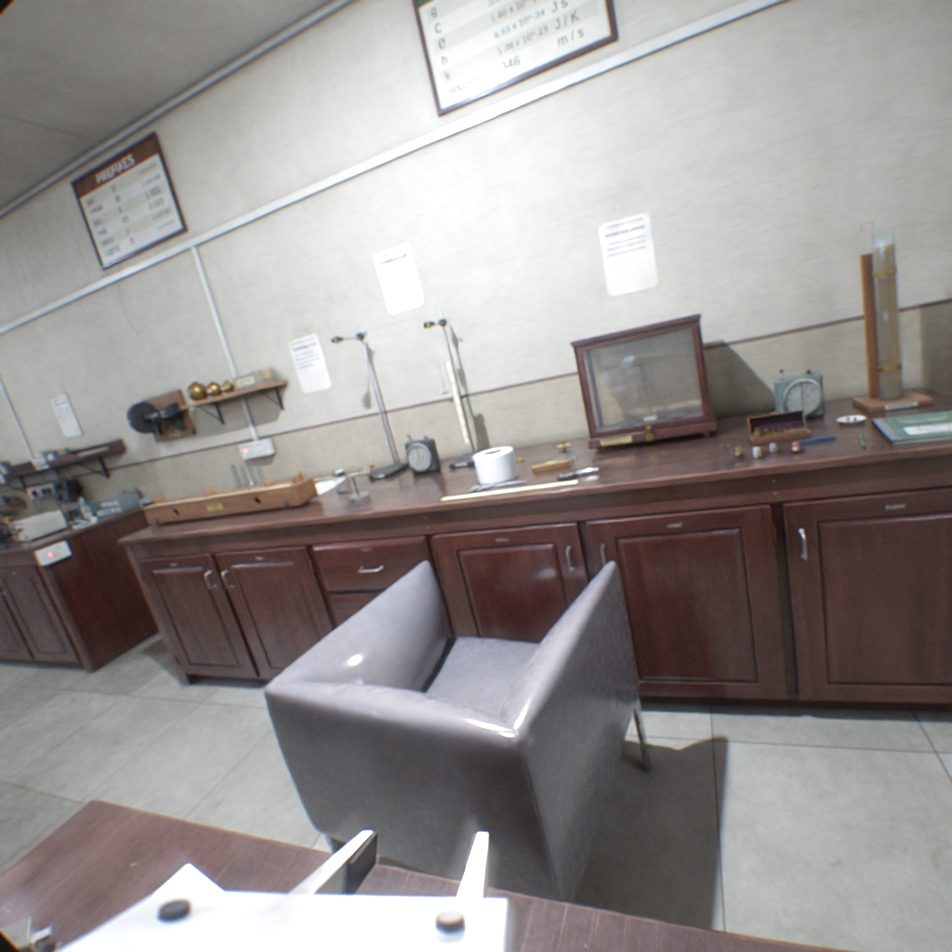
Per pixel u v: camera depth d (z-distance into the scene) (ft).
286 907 0.336
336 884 0.545
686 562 5.184
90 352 11.004
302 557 6.987
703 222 6.485
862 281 5.591
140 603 11.356
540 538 5.670
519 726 2.870
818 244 6.140
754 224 6.304
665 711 5.875
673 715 5.786
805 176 5.986
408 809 3.370
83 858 1.902
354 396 9.031
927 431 4.425
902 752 4.656
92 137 8.925
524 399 7.998
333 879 0.537
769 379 6.759
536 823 2.875
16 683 10.597
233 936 0.300
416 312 8.176
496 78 6.770
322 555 6.849
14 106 7.537
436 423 8.640
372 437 9.156
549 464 6.301
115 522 11.083
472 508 5.902
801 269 6.276
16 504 13.651
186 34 7.066
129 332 10.432
